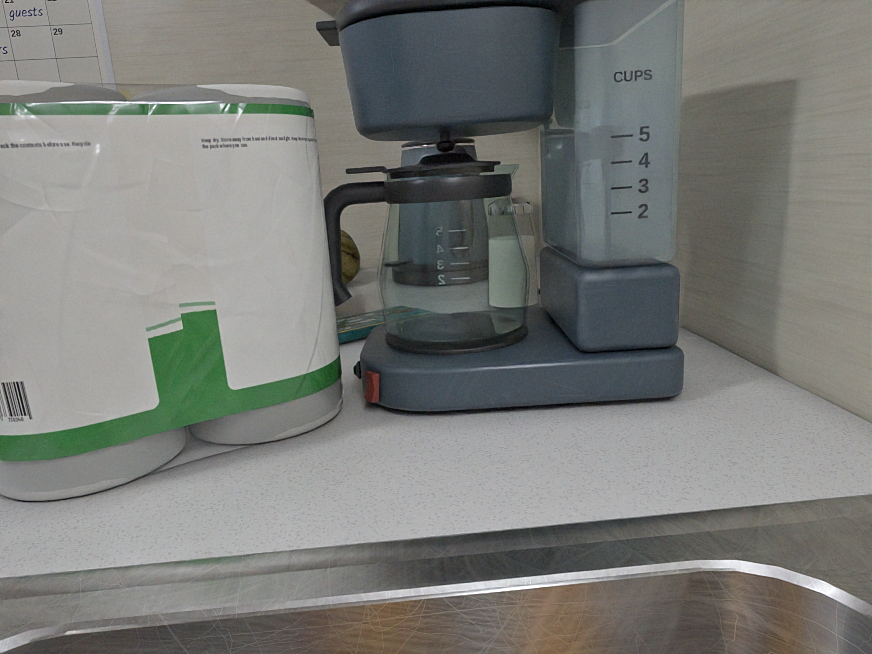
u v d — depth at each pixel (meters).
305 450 0.394
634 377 0.422
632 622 0.256
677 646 0.260
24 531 0.320
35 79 1.087
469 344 0.460
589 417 0.415
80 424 0.341
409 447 0.388
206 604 0.250
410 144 0.944
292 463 0.377
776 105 0.446
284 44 1.100
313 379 0.415
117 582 0.267
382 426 0.424
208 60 1.098
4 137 0.301
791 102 0.429
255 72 1.108
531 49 0.387
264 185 0.372
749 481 0.319
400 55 0.382
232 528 0.309
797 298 0.440
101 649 0.245
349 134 1.144
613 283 0.413
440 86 0.387
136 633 0.244
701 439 0.371
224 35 1.090
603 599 0.254
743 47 0.481
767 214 0.467
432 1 0.370
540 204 1.183
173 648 0.246
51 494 0.347
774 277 0.465
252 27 1.090
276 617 0.247
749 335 0.505
